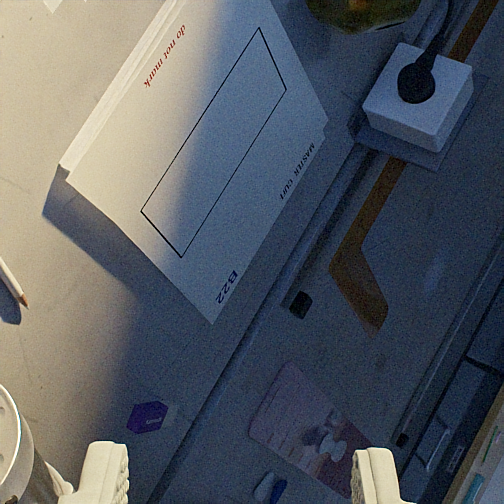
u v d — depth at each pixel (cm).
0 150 56.4
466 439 286.9
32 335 66.4
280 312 103.1
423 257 141.7
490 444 291.7
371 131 100.0
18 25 53.6
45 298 66.0
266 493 121.3
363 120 100.8
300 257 102.0
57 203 62.9
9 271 60.5
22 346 65.9
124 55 62.7
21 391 68.0
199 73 68.3
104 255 70.0
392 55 97.8
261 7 71.9
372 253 121.2
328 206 103.3
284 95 80.7
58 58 57.4
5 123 55.8
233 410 102.9
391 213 121.3
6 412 52.5
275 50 76.3
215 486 107.3
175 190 71.9
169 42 63.8
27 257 62.5
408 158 97.6
